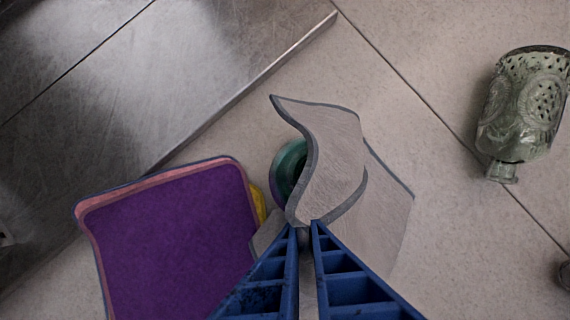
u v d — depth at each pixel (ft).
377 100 1.062
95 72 1.048
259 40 1.031
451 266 1.003
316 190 0.446
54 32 1.068
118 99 1.036
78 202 0.956
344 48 1.083
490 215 1.011
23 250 1.006
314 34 1.049
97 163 1.020
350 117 0.698
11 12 1.082
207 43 1.039
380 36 1.081
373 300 0.254
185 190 1.044
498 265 0.996
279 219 0.941
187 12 1.052
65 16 1.071
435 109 1.050
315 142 0.449
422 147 1.041
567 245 0.992
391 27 1.082
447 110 1.048
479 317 0.985
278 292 0.264
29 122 1.043
